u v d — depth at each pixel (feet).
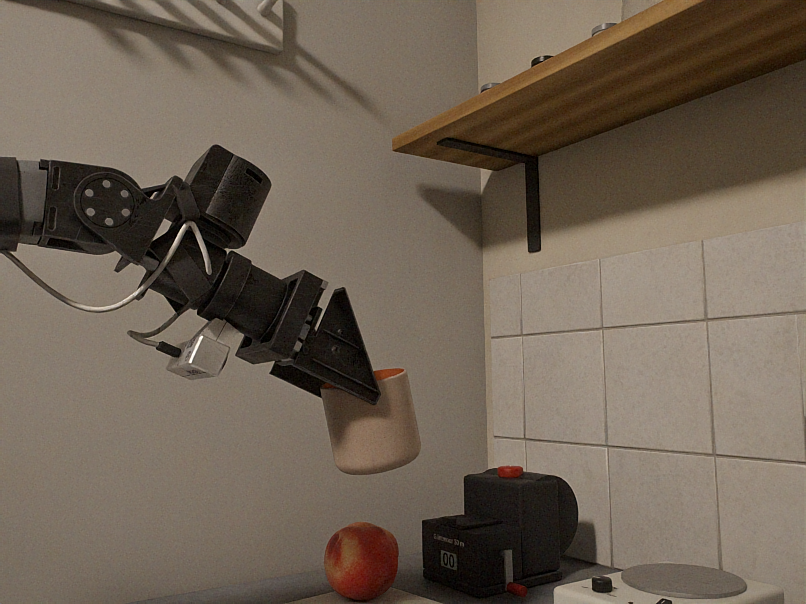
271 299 1.978
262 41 3.229
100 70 2.889
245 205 1.976
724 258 2.720
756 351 2.599
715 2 2.129
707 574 2.306
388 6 3.715
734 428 2.653
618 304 3.115
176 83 3.056
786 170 2.561
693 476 2.780
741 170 2.701
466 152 3.505
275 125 3.293
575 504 3.008
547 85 2.716
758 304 2.602
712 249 2.763
